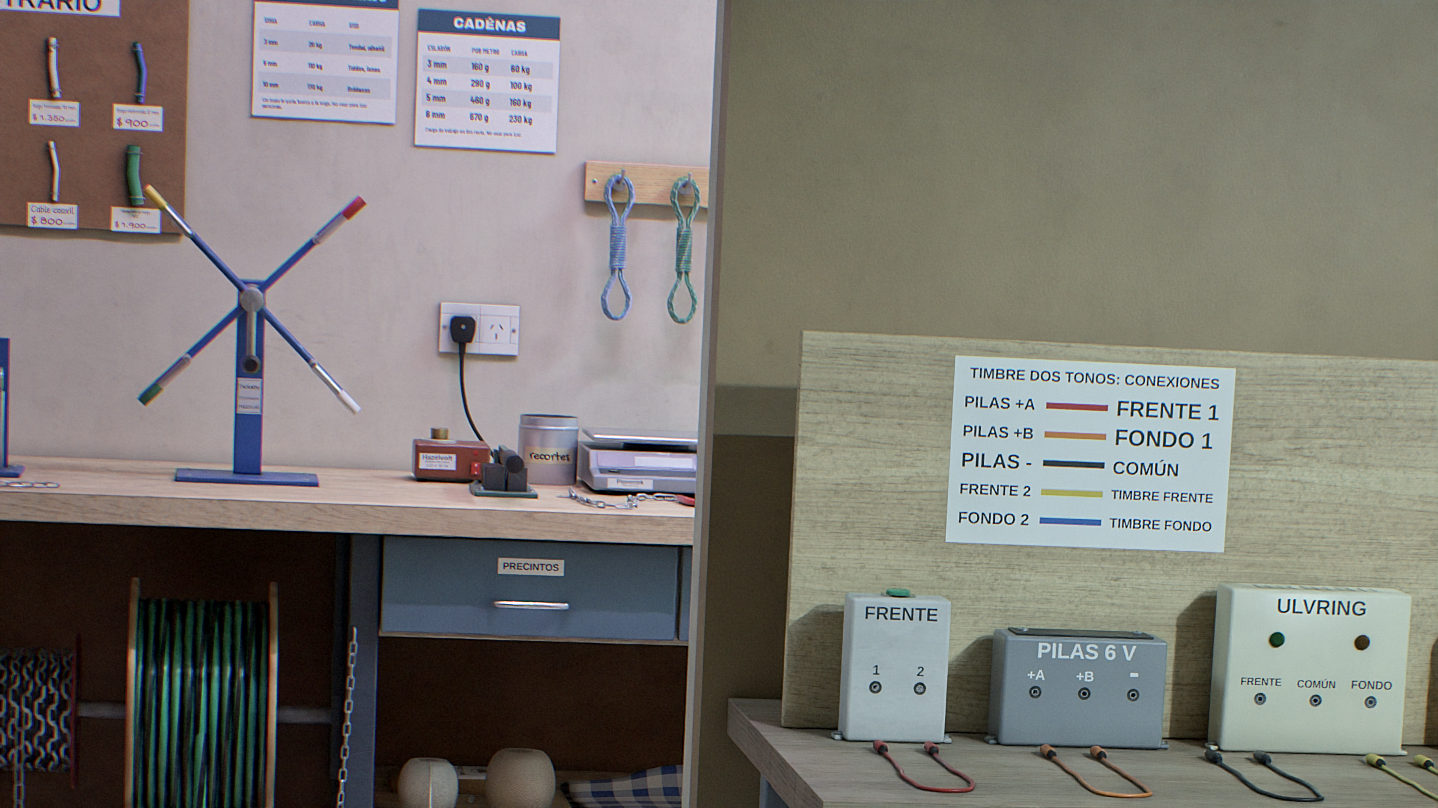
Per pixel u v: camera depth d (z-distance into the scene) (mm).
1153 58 3662
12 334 5708
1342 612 3494
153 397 5352
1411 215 3732
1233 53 3675
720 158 3640
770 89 3601
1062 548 3514
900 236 3646
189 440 5780
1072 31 3643
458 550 5287
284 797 5864
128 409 5756
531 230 5821
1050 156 3659
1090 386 3493
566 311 5850
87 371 5736
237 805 5344
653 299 5871
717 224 3650
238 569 5795
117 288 5725
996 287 3670
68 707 5315
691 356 5896
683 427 5911
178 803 5329
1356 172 3715
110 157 5680
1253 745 3499
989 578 3506
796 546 3469
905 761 3332
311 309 5781
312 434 5811
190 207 5724
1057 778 3283
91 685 5784
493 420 5857
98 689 5787
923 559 3492
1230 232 3703
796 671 3488
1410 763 3489
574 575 5322
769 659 3690
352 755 5322
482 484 5516
